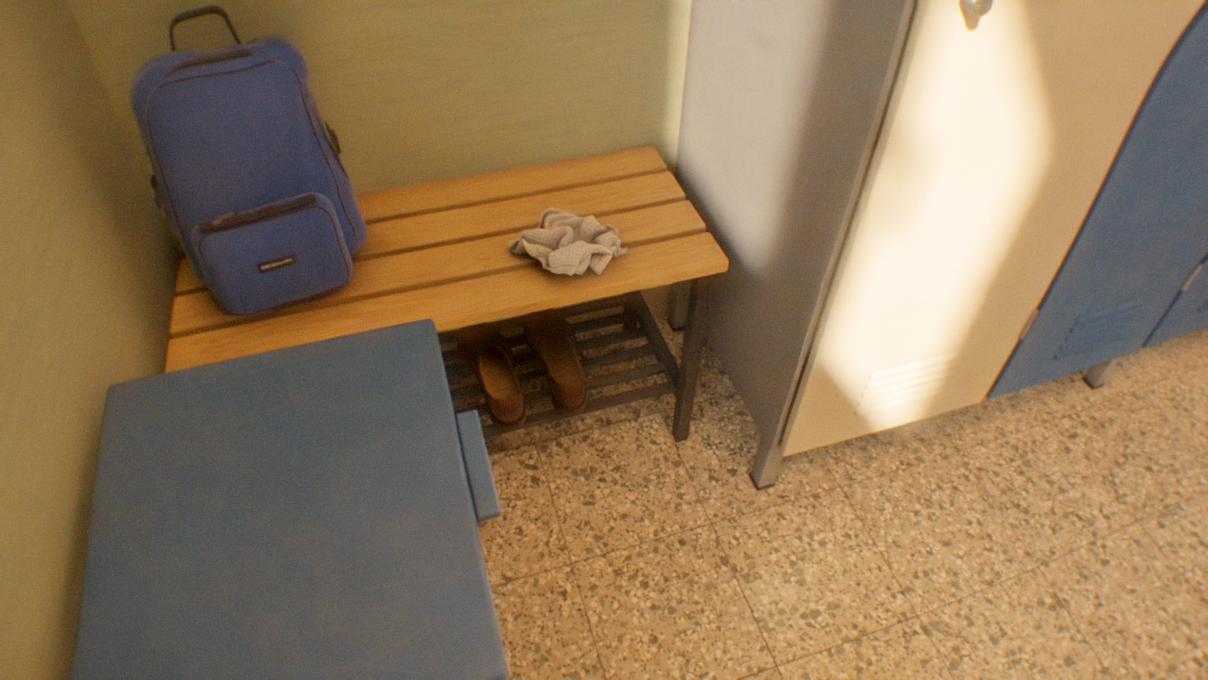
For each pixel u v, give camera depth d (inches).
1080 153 33.66
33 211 27.06
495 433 48.61
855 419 45.35
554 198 45.49
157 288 40.32
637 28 44.03
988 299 40.17
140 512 24.66
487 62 42.77
